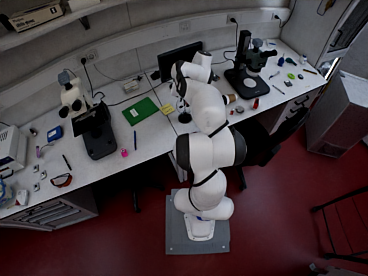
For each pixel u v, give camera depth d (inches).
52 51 37.45
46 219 48.16
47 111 50.34
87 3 26.69
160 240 57.36
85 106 32.81
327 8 42.59
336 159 69.89
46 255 51.26
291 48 66.33
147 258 53.85
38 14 23.57
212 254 54.34
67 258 51.48
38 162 40.88
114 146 41.03
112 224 60.01
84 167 40.34
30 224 45.74
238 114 47.26
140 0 38.62
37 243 53.33
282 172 68.76
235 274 49.88
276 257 51.61
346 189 61.84
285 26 63.14
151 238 57.71
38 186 36.88
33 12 23.00
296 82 54.09
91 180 38.66
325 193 62.21
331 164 68.82
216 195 20.95
